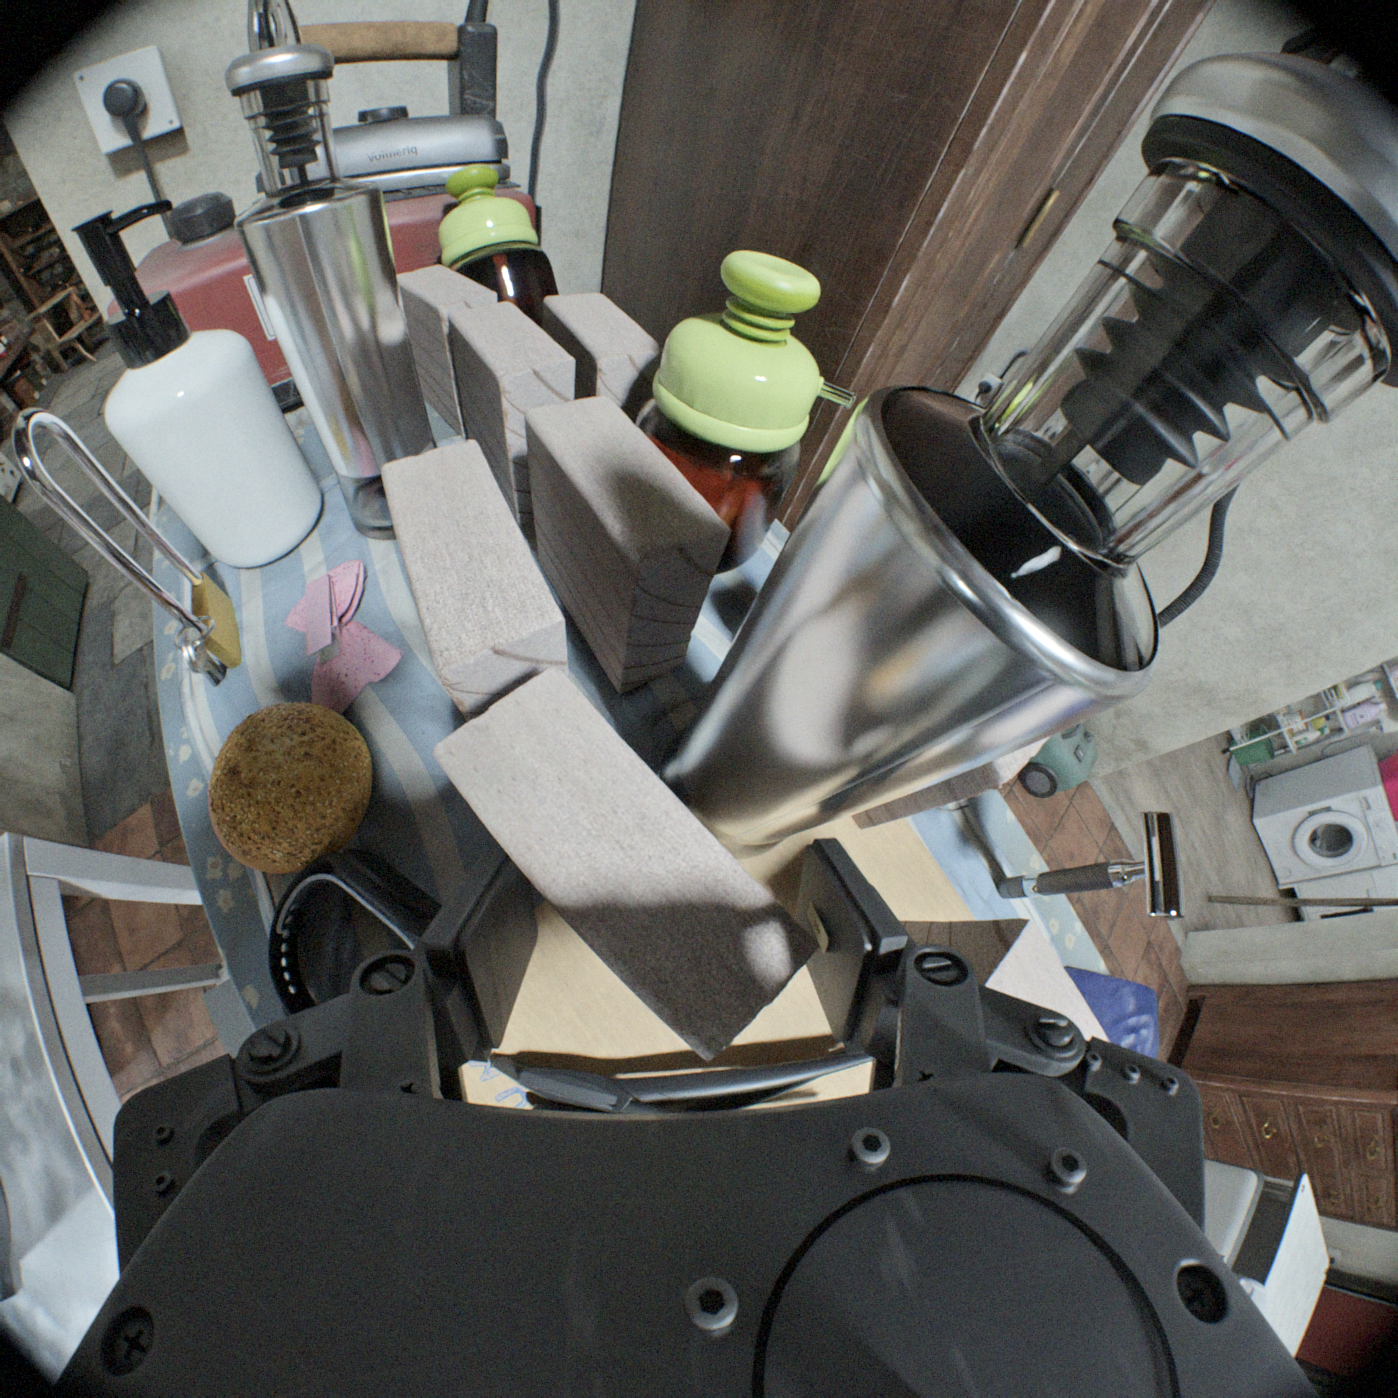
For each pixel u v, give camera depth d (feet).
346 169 0.506
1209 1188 0.721
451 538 0.369
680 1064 0.483
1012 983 0.313
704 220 1.250
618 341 0.564
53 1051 0.306
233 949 0.402
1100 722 4.198
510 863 0.292
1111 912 4.107
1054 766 4.037
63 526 2.766
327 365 0.381
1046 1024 0.169
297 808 0.410
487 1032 0.224
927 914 0.630
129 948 1.914
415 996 0.173
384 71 0.549
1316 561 1.776
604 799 0.302
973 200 0.706
